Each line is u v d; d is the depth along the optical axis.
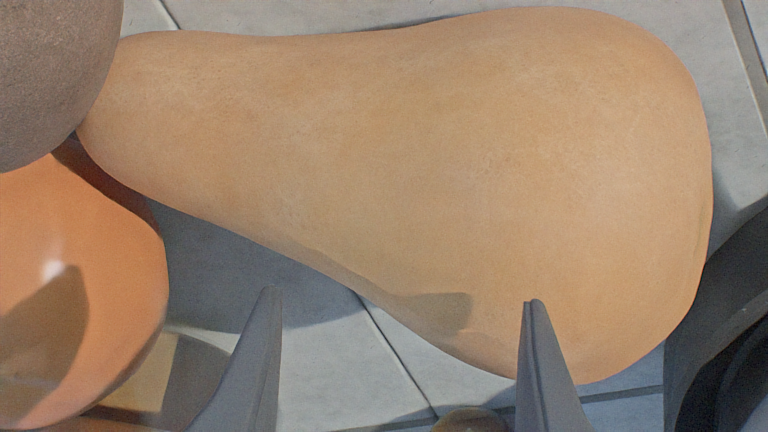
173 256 0.390
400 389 0.424
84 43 0.275
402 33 0.306
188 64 0.311
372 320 0.404
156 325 0.353
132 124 0.312
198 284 0.397
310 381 0.424
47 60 0.269
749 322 0.355
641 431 0.429
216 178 0.308
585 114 0.278
